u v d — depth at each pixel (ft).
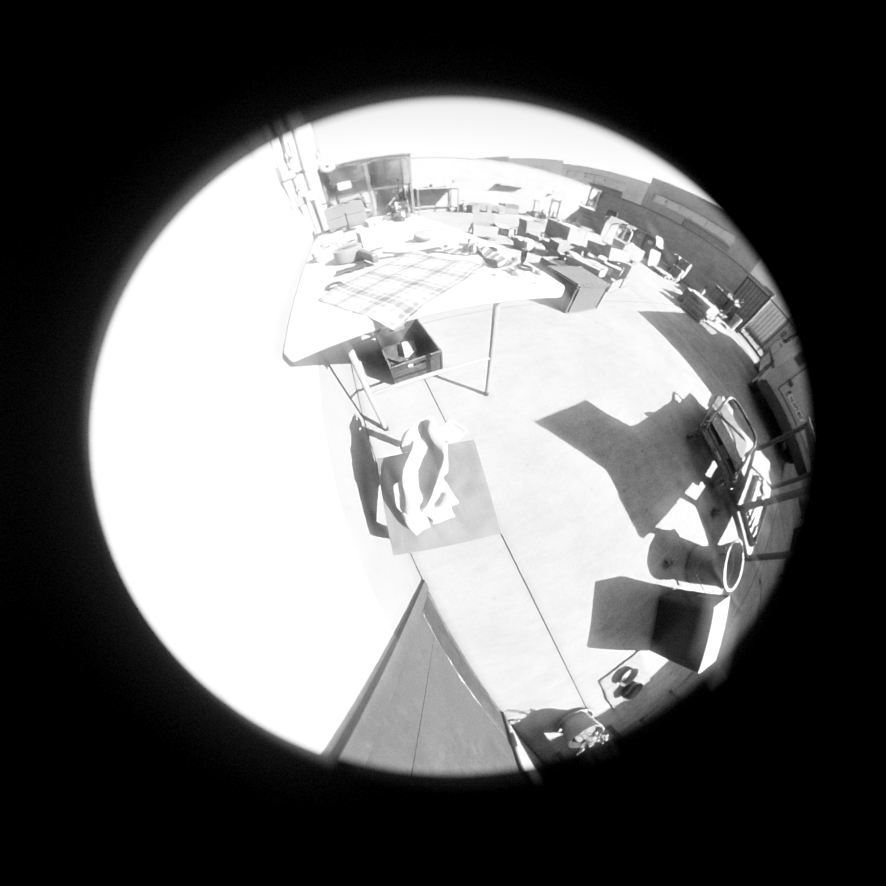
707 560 1.894
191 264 0.320
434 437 1.744
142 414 0.220
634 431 3.579
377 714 0.367
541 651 2.031
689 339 5.581
